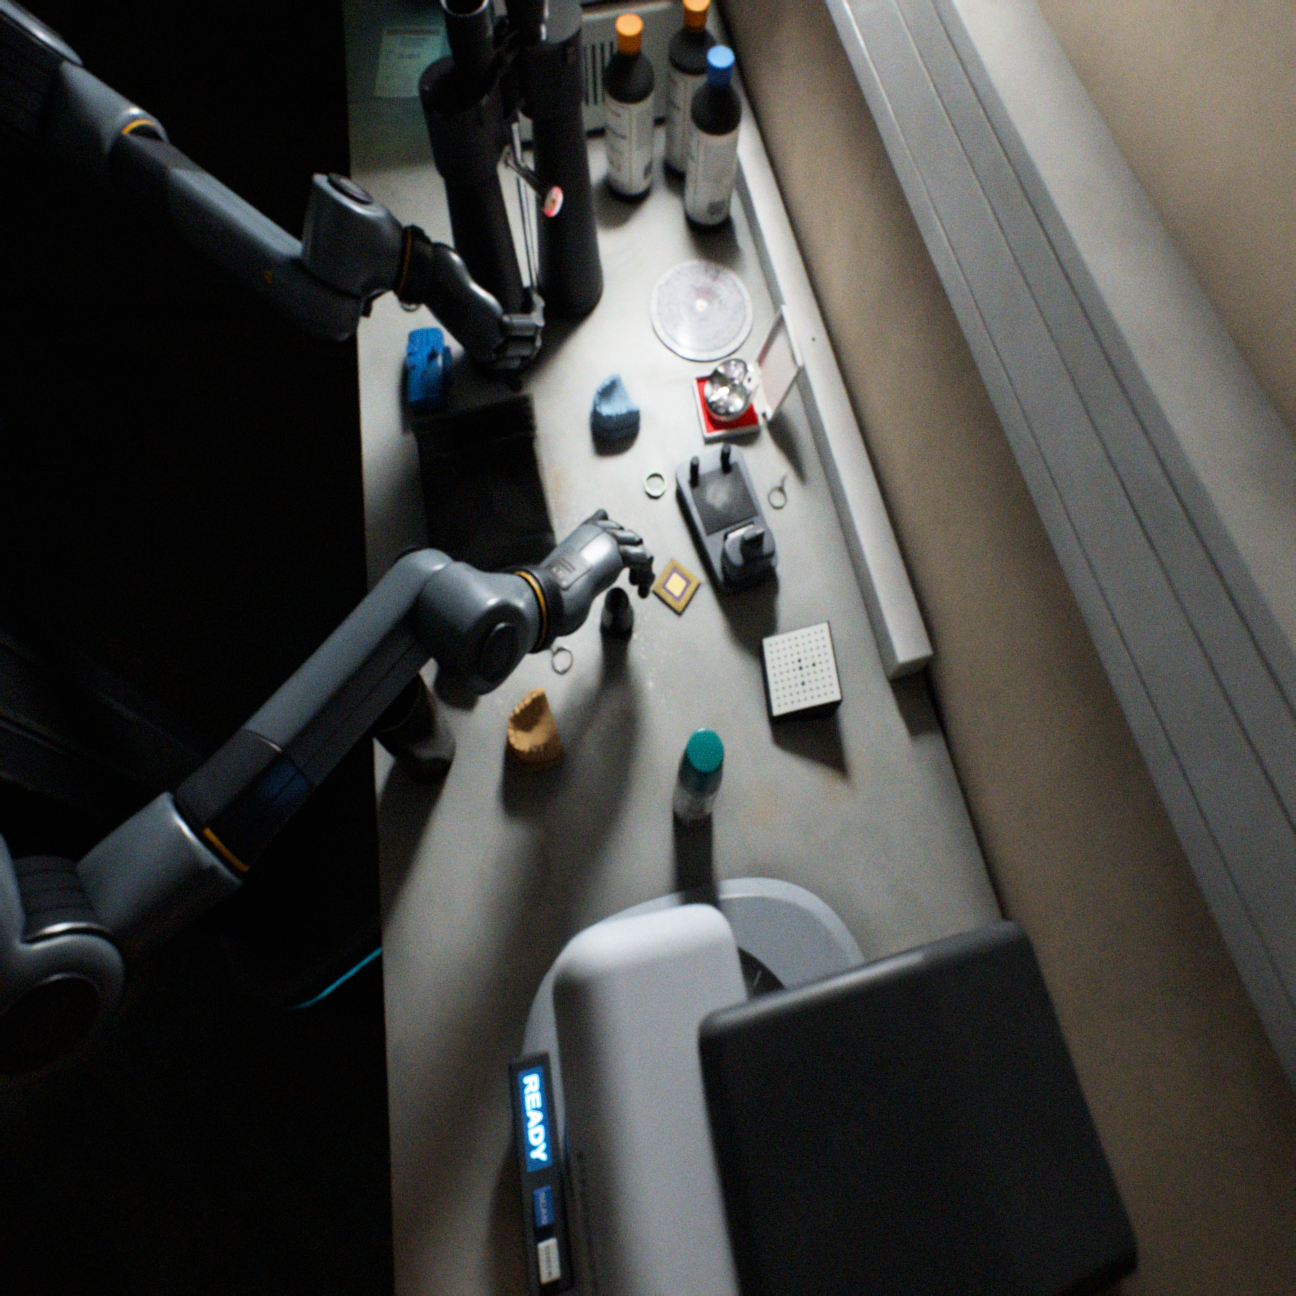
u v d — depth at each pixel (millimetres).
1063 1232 303
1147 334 404
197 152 2277
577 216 870
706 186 973
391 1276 1280
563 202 851
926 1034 321
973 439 650
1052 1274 295
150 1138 1350
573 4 738
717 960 358
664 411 922
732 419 896
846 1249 299
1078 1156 318
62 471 1857
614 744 767
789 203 996
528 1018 637
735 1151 315
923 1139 309
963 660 722
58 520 1807
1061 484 468
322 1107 1368
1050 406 468
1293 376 375
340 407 1942
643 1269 293
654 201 1055
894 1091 316
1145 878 523
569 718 777
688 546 853
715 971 356
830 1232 302
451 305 746
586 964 335
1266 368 387
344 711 553
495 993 681
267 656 1687
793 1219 304
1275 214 373
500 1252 611
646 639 810
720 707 784
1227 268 400
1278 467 373
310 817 1306
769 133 1031
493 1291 602
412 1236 614
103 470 1861
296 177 2248
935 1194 302
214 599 1737
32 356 1984
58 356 1986
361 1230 1302
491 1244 613
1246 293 392
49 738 726
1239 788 375
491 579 579
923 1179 304
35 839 725
